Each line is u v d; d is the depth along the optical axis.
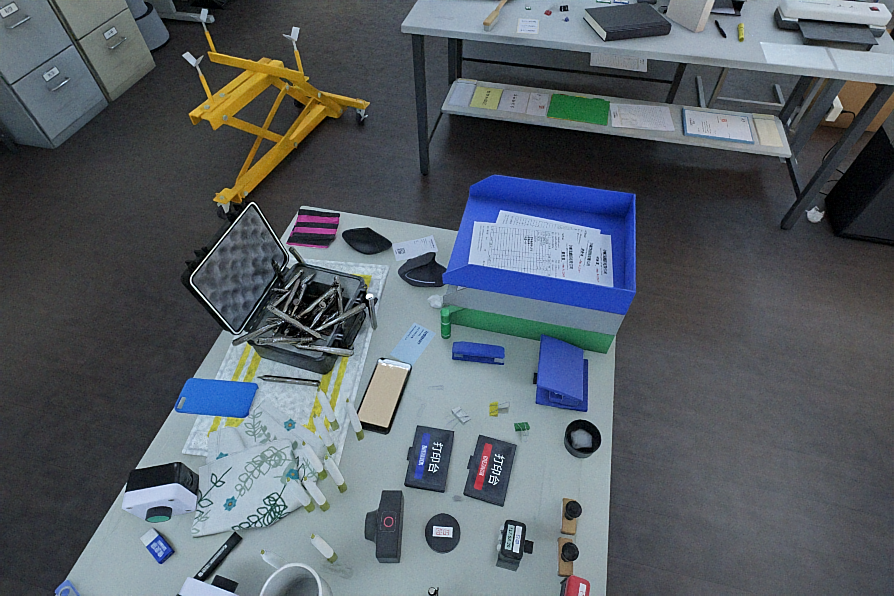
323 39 3.412
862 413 1.687
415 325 1.029
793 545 1.435
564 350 0.916
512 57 2.754
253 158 2.584
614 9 1.893
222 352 0.990
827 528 1.463
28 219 2.303
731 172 2.495
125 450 1.619
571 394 0.869
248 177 2.350
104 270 2.105
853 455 1.598
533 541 0.774
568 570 0.734
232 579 0.743
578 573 0.746
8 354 1.848
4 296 2.020
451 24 1.899
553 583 0.738
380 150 2.622
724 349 1.848
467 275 0.889
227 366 0.966
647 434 1.644
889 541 1.440
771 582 1.377
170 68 3.173
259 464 0.825
